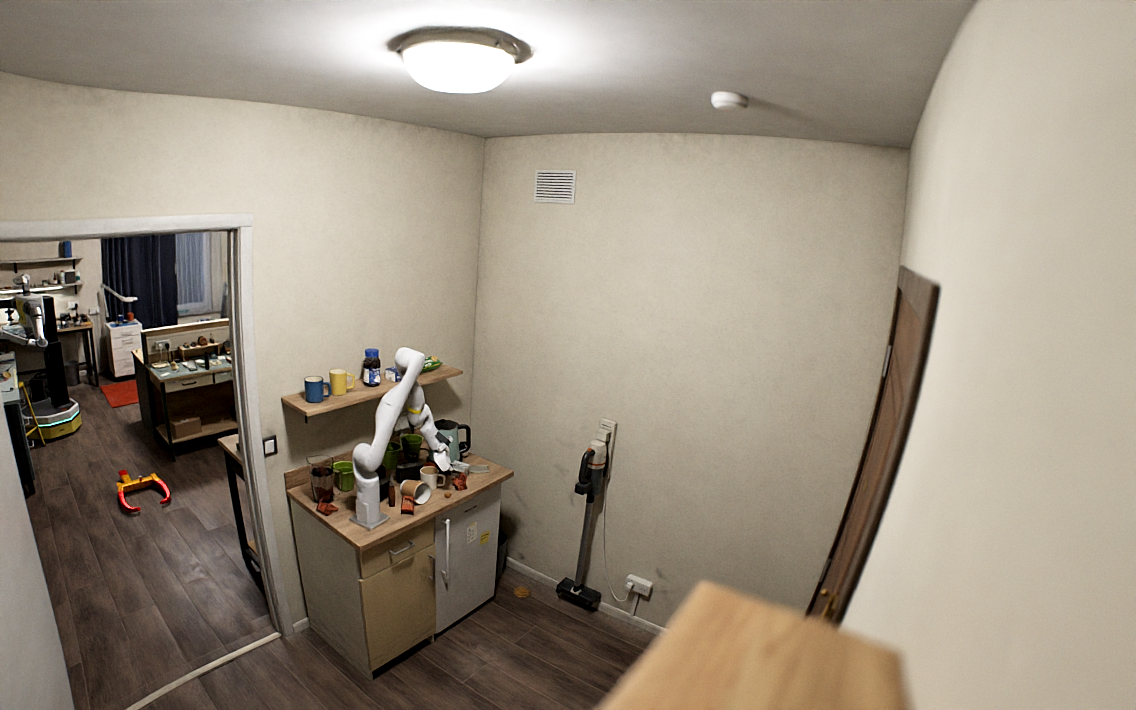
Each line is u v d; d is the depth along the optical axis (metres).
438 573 2.355
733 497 2.200
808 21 0.764
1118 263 0.197
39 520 2.793
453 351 2.963
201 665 1.990
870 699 0.308
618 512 2.600
